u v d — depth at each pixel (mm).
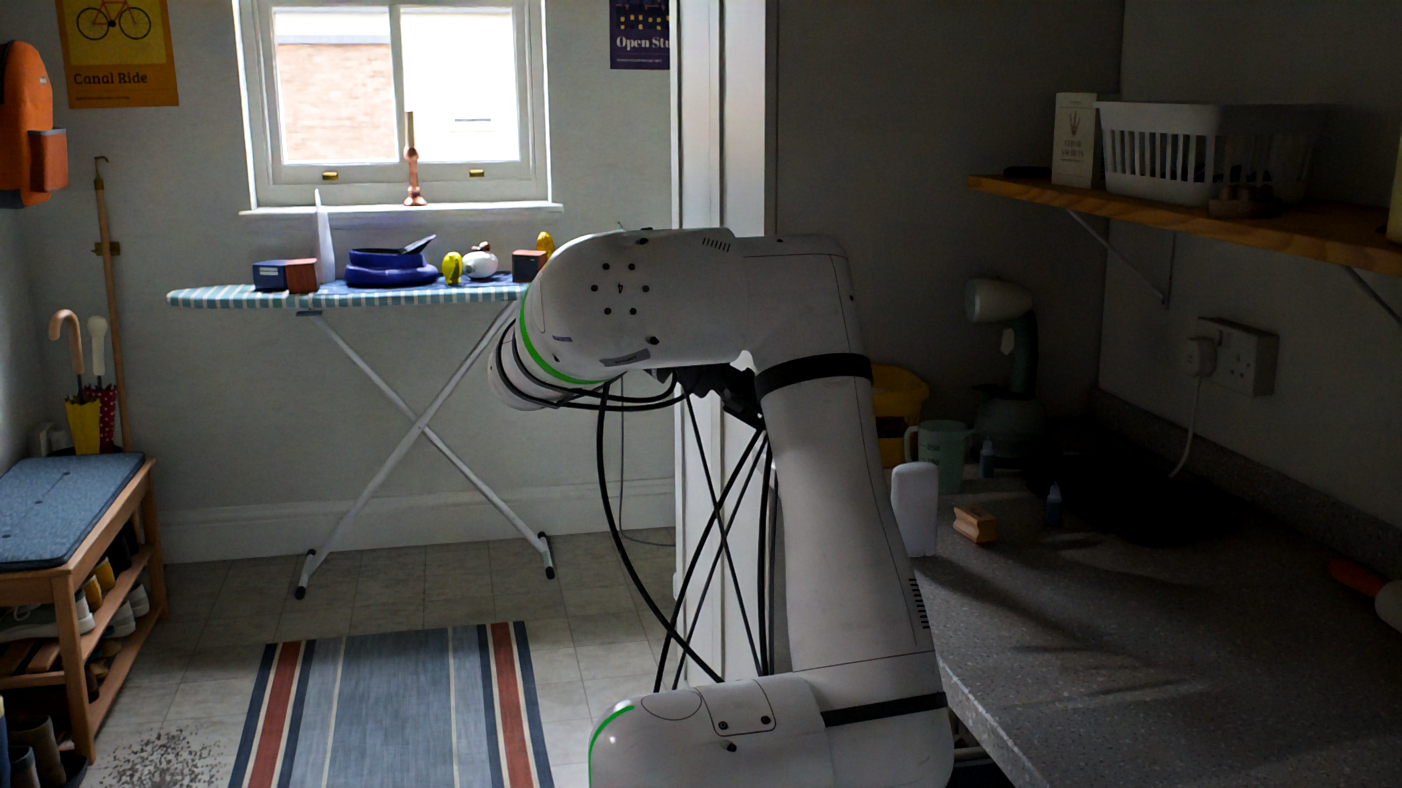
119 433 3921
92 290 3808
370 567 3986
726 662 2548
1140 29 2015
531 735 2951
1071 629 1379
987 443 1891
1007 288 1897
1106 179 1690
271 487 4053
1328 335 1620
